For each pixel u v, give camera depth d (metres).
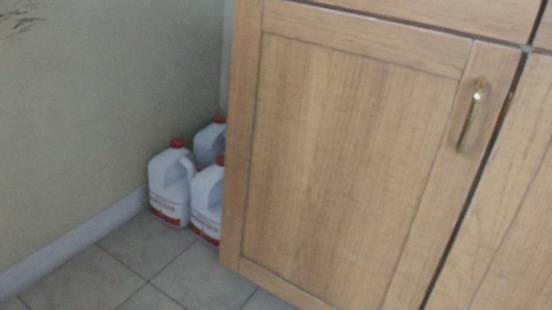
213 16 1.212
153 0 0.983
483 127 0.488
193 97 1.253
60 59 0.811
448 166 0.530
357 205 0.643
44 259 0.918
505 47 0.446
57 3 0.766
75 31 0.822
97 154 0.980
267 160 0.721
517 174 0.481
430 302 0.614
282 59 0.634
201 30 1.184
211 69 1.290
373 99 0.569
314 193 0.685
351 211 0.653
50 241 0.930
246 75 0.677
